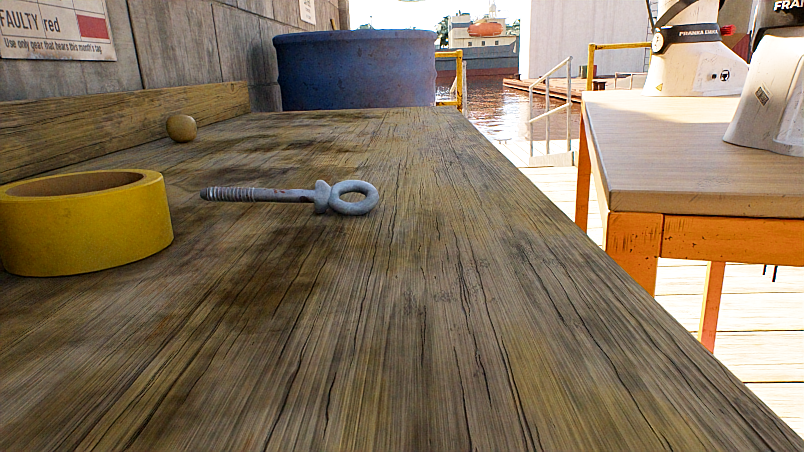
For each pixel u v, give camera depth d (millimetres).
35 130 668
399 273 309
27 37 735
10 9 708
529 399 190
